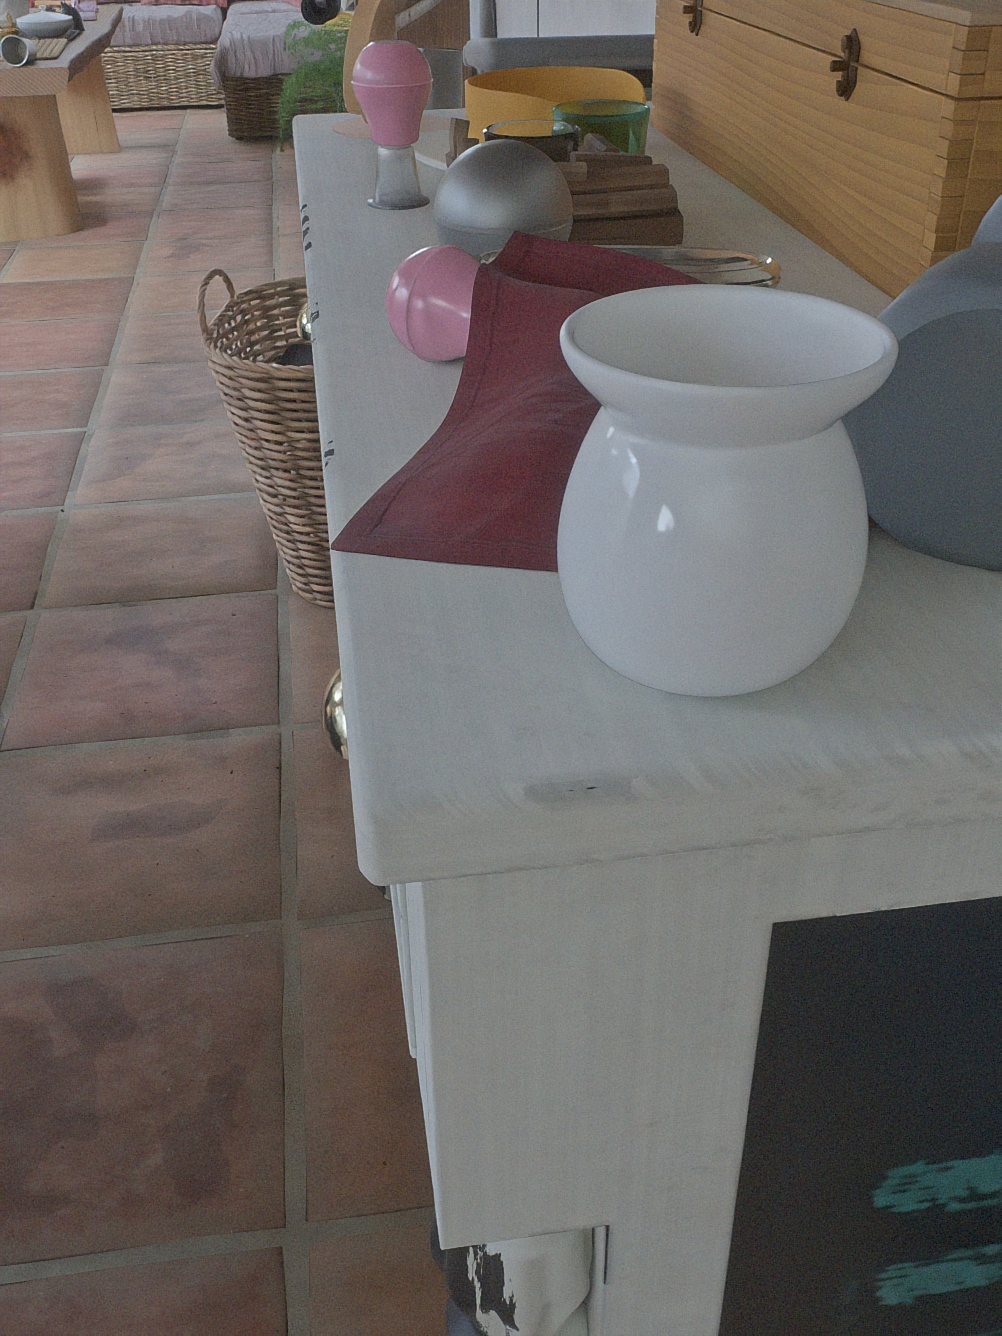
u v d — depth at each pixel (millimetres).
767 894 362
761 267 606
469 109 939
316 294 691
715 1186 428
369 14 1037
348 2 6272
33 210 4316
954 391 393
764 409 299
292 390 2028
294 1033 1417
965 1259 491
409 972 461
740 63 860
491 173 647
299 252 4159
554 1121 398
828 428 327
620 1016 378
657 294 364
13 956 1521
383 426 531
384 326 642
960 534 413
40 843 1693
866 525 344
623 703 357
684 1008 381
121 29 6241
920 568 421
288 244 4245
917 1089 433
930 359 392
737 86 870
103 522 2502
